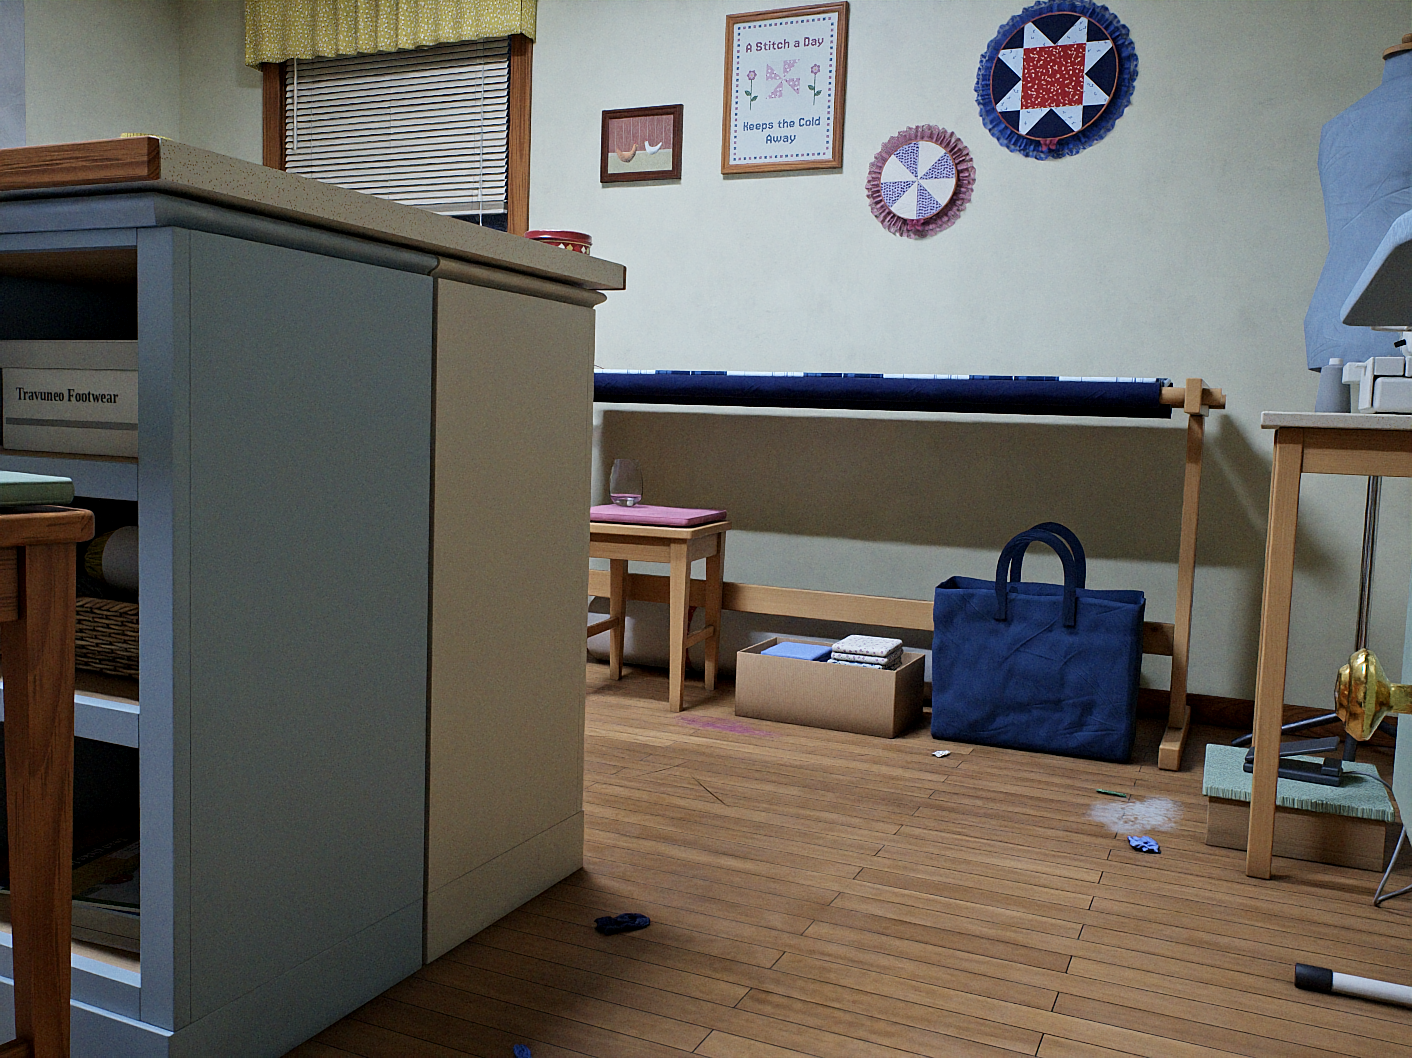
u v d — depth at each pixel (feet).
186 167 3.466
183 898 3.734
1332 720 8.373
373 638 4.466
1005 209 9.904
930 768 7.992
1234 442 9.300
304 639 4.139
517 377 5.213
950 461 10.219
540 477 5.433
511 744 5.362
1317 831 6.446
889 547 10.485
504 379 5.125
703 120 10.962
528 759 5.498
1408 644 1.696
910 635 9.778
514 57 11.681
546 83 11.612
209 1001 3.858
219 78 13.313
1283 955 5.276
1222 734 9.182
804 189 10.606
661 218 11.195
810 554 10.790
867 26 10.286
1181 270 9.381
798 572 10.848
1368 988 4.853
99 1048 3.853
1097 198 9.604
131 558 4.484
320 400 4.133
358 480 4.335
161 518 3.624
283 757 4.085
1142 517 9.610
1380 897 5.945
